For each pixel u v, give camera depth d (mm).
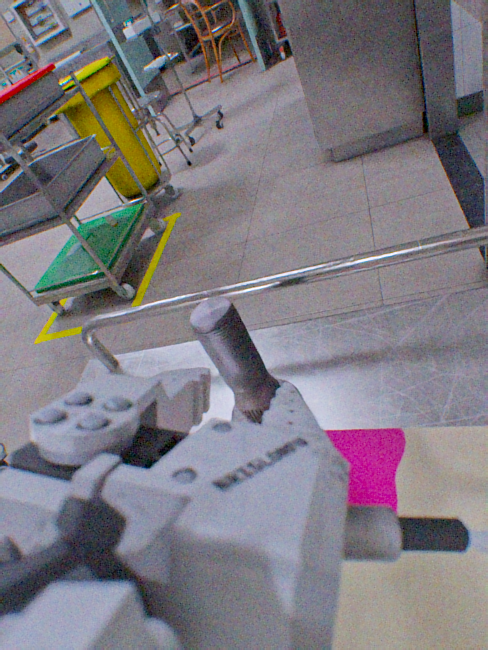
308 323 269
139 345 1805
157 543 64
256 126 3174
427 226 1595
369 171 2050
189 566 59
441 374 207
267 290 238
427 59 1779
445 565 152
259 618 57
